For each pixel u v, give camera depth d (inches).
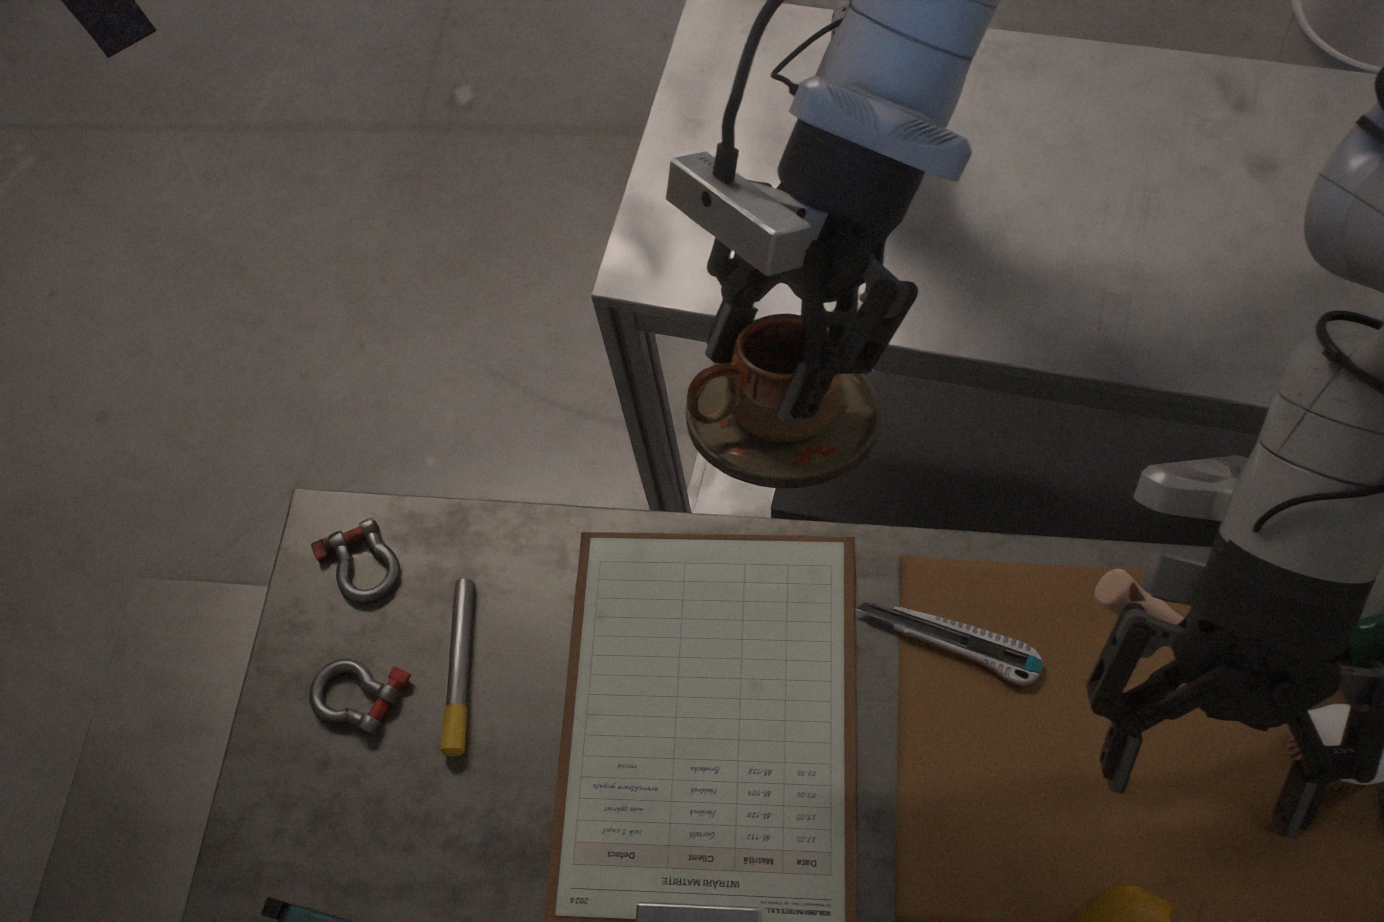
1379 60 88.23
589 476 81.73
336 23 99.84
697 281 48.02
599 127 93.59
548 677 41.44
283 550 44.09
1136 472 68.33
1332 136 48.49
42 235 93.30
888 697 40.31
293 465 83.73
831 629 41.21
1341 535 25.05
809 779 39.27
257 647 42.67
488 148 93.56
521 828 39.49
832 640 41.05
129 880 69.47
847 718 40.01
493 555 43.40
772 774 39.42
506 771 40.27
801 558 42.31
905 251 47.85
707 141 50.74
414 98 96.07
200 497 83.26
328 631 42.71
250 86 97.79
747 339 31.22
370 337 87.46
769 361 32.50
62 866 70.07
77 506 83.69
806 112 25.24
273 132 95.72
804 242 26.10
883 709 40.17
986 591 41.51
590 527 43.55
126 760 72.29
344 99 96.55
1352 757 27.72
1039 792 38.73
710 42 52.85
